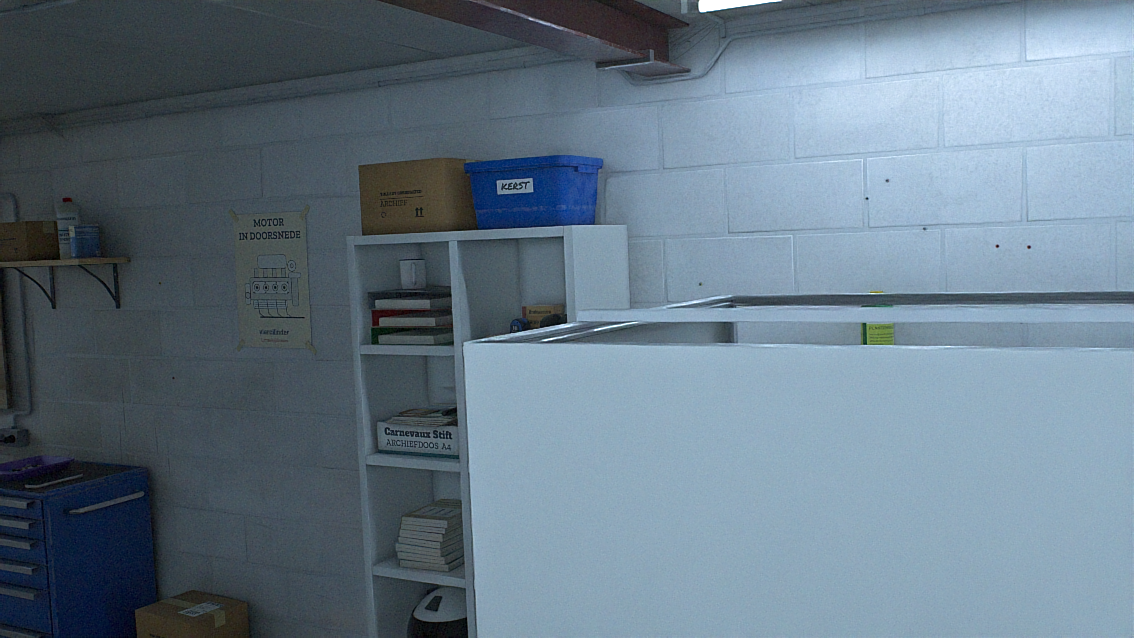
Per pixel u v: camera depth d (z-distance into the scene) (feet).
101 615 13.463
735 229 10.061
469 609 10.463
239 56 10.879
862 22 9.350
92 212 14.379
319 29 9.712
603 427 3.813
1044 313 3.920
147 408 14.186
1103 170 8.548
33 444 15.416
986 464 3.193
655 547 3.754
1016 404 3.138
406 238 10.447
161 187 13.701
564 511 3.922
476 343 4.048
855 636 3.433
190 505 13.954
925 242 9.253
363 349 10.829
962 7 8.876
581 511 3.887
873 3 9.292
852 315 4.261
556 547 3.952
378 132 11.974
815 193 9.670
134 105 13.807
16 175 15.069
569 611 3.949
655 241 10.467
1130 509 3.016
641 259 10.555
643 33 9.704
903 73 9.216
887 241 9.405
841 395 3.388
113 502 13.367
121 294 14.239
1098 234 8.606
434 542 10.738
